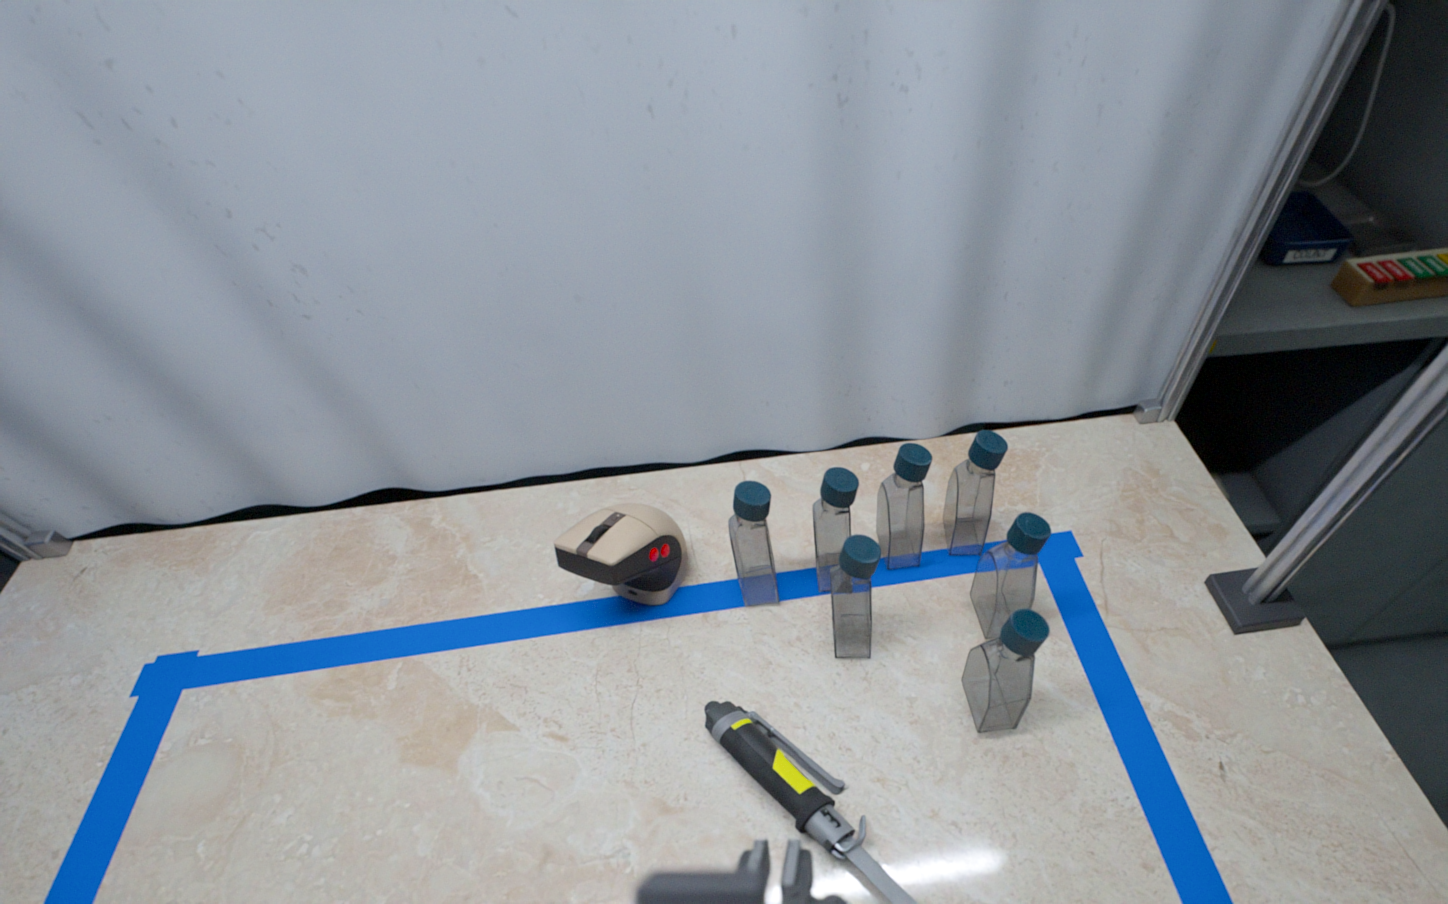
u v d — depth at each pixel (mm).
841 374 566
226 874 419
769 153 419
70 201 385
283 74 357
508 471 601
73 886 416
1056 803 437
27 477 531
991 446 471
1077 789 442
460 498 598
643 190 428
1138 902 403
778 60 379
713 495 596
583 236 446
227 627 524
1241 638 506
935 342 547
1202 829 427
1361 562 1234
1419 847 419
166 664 505
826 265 482
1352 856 416
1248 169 483
